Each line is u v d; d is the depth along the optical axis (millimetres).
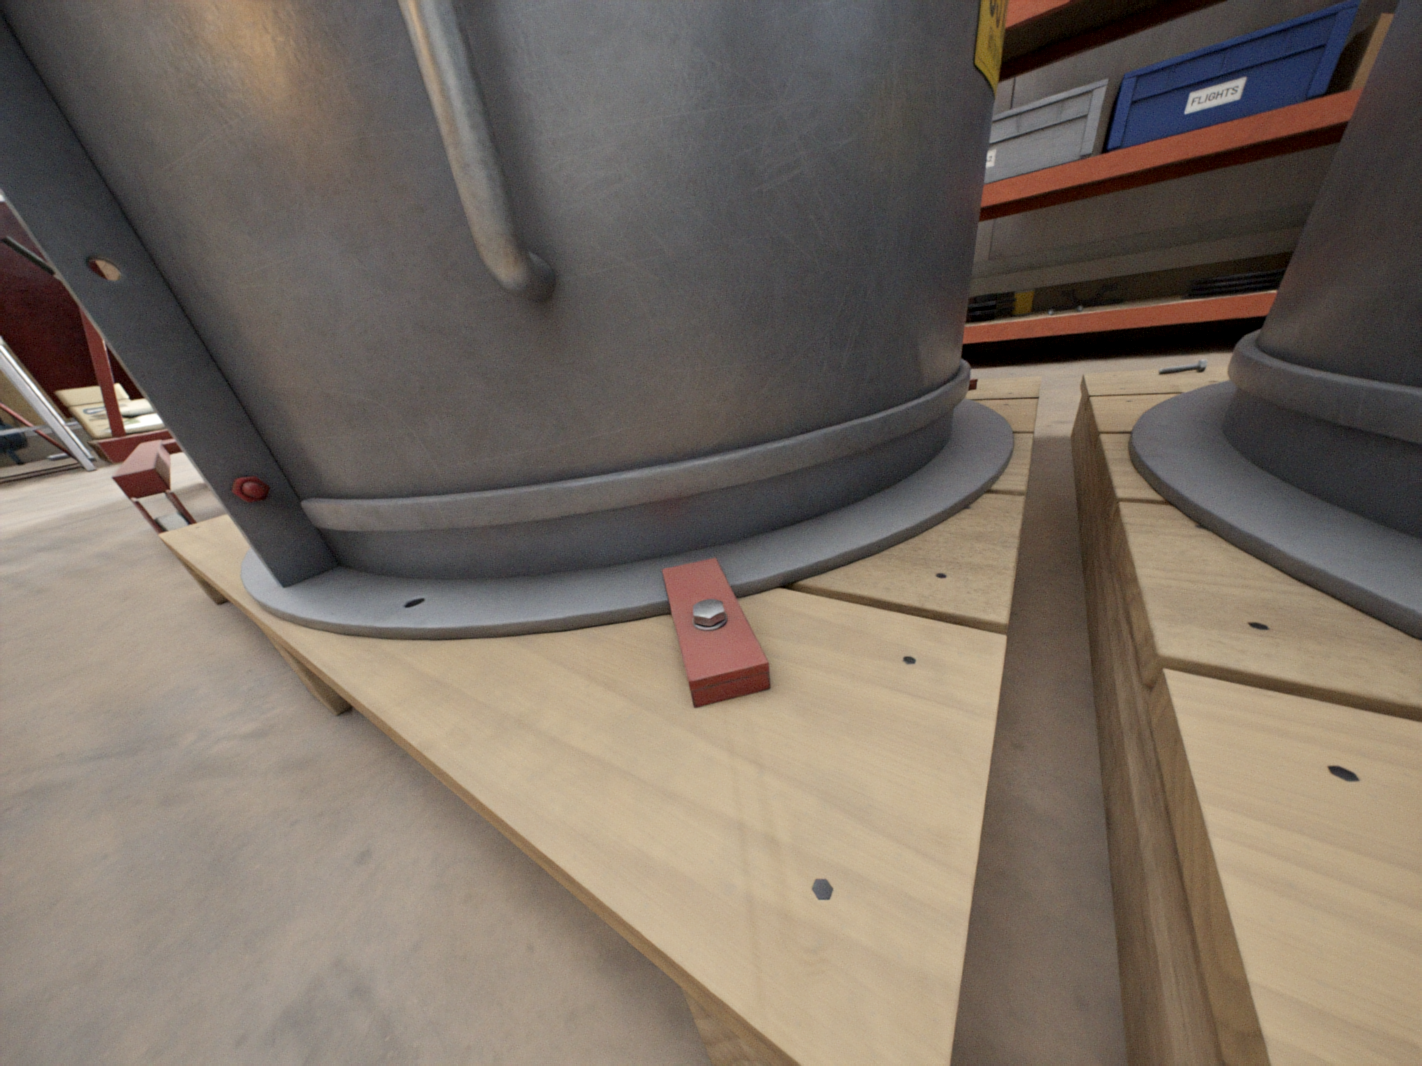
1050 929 213
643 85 222
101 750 424
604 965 225
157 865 308
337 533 385
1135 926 189
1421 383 238
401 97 215
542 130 223
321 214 241
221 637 594
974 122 339
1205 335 1604
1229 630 216
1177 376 681
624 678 245
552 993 218
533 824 176
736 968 128
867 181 283
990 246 1946
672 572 307
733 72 230
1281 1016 107
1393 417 240
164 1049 219
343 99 216
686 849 160
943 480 405
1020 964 204
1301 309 323
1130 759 232
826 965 126
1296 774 154
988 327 1571
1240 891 128
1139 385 664
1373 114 288
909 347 362
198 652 566
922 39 271
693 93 229
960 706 198
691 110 231
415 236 242
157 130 241
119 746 425
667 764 192
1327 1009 107
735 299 277
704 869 153
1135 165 1234
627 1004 210
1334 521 264
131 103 238
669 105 228
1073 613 408
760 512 348
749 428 316
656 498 309
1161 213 1649
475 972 229
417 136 222
